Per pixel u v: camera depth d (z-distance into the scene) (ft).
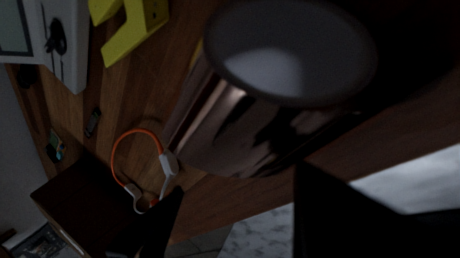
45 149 1.662
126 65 0.624
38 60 0.788
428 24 0.262
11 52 0.754
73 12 0.547
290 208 1.013
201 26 0.428
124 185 1.109
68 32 0.603
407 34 0.276
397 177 0.673
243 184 0.622
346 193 0.186
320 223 0.180
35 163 2.408
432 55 0.274
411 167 0.636
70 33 0.600
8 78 1.416
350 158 0.405
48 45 0.639
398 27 0.277
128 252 0.332
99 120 0.927
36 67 0.995
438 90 0.288
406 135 0.336
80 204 1.305
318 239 0.172
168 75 0.552
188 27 0.445
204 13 0.410
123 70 0.645
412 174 0.645
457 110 0.288
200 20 0.422
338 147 0.407
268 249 1.314
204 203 0.810
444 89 0.284
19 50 0.746
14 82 1.304
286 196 0.552
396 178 0.676
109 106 0.812
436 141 0.319
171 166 0.744
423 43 0.272
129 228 0.380
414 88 0.301
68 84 0.783
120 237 0.374
